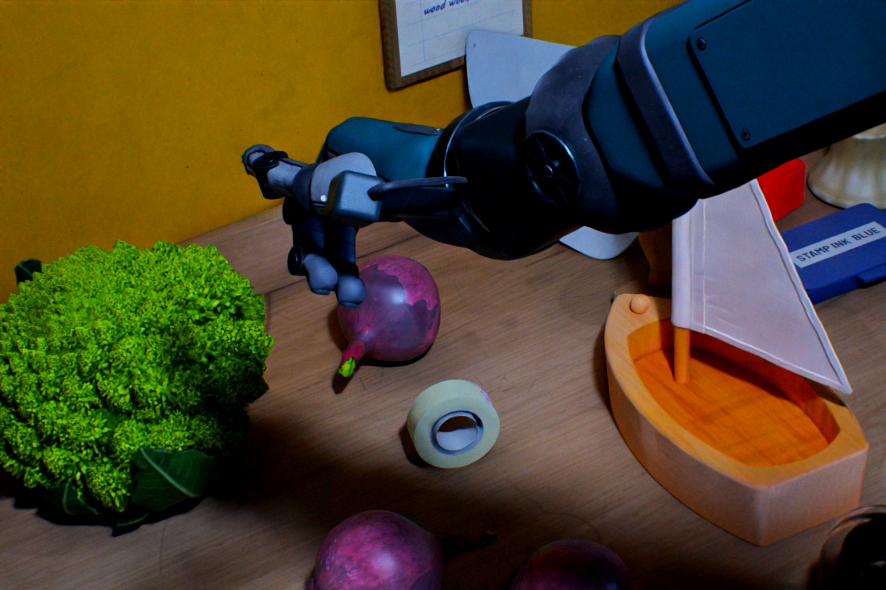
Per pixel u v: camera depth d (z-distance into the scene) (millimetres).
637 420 1284
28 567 1258
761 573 1214
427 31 1479
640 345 1353
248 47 1413
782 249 1224
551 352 1413
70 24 1330
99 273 1255
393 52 1471
